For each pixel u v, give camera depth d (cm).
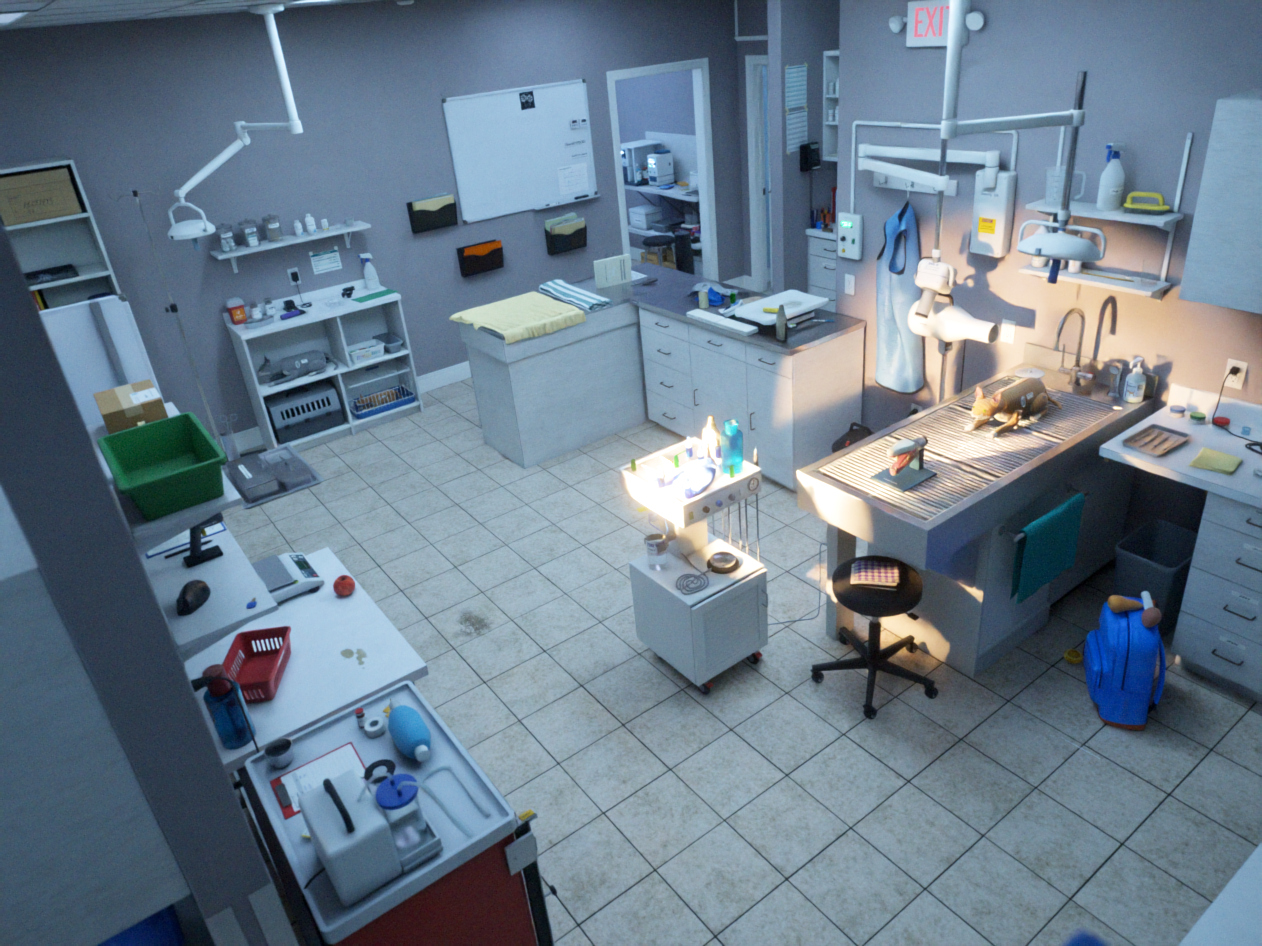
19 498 121.3
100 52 511.8
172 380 590.7
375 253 645.4
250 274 598.8
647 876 297.3
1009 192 398.4
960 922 273.6
